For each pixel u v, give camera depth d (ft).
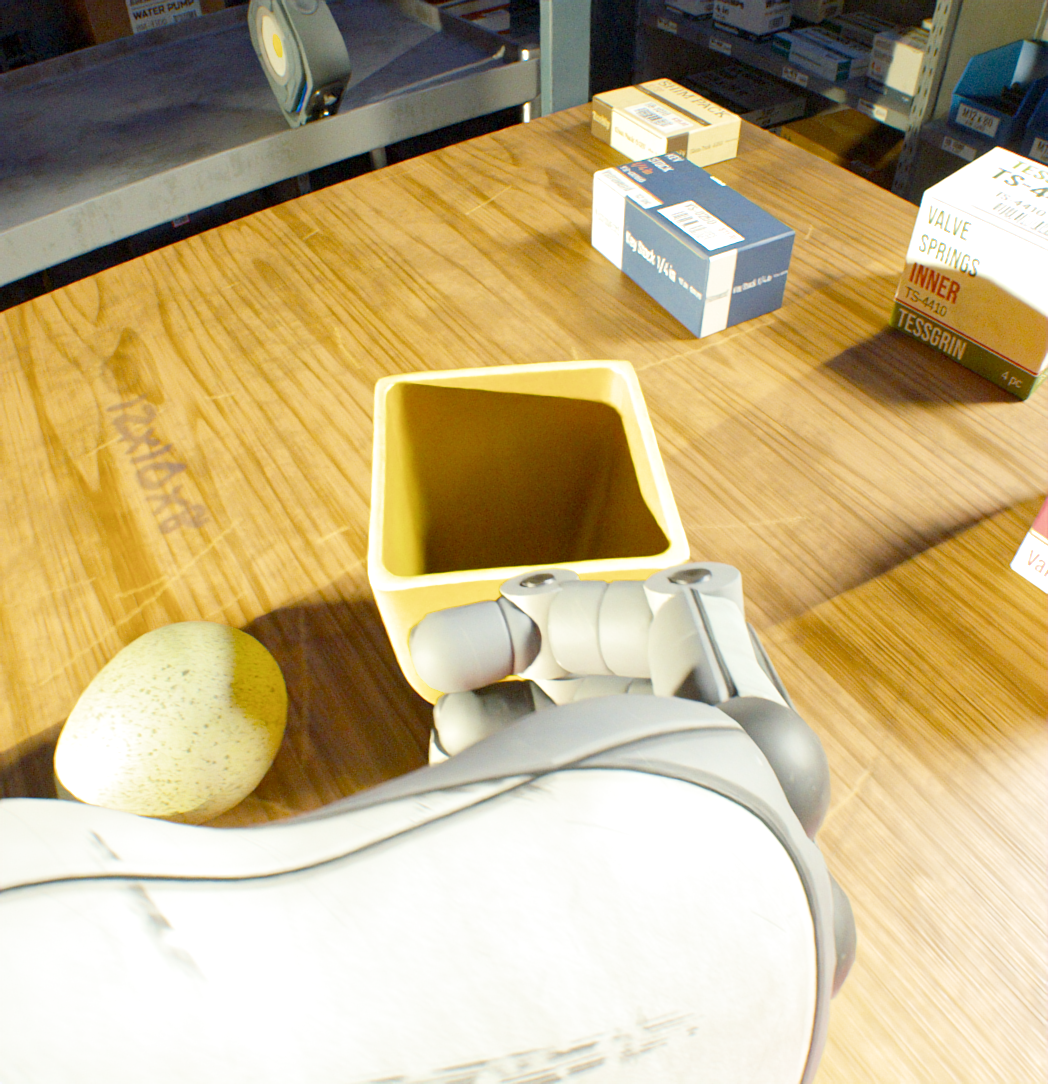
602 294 1.544
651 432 0.839
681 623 0.395
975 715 0.940
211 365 1.443
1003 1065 0.696
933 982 0.750
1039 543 1.029
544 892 0.219
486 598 0.739
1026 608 1.039
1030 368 1.278
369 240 1.710
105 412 1.370
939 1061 0.704
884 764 0.907
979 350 1.338
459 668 0.472
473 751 0.260
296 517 1.191
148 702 0.768
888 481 1.200
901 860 0.833
